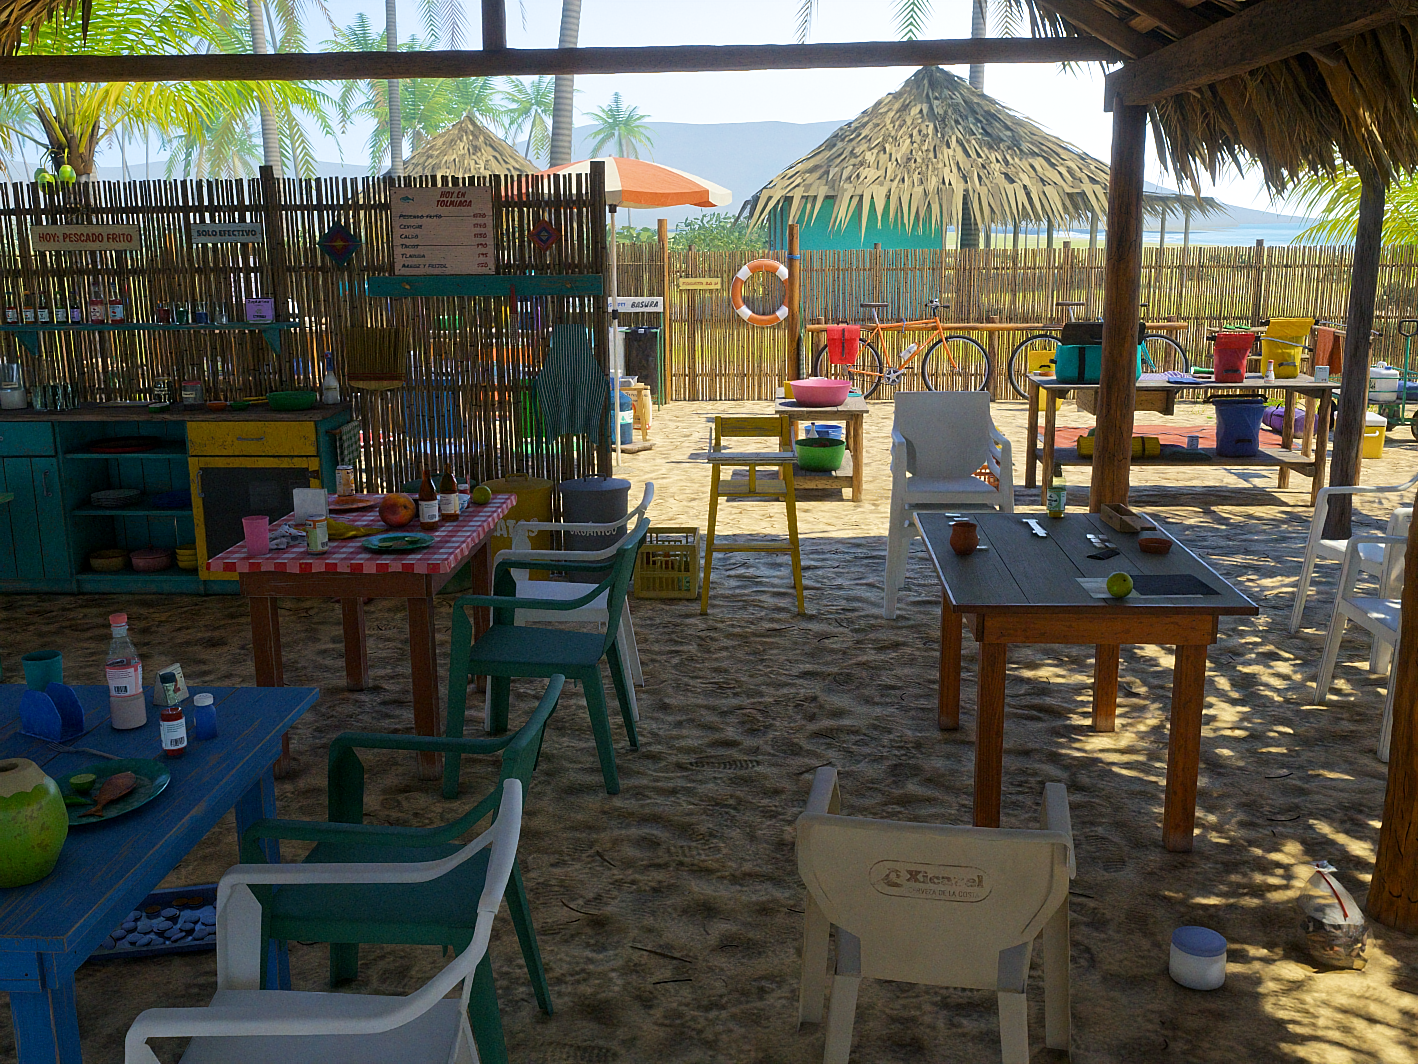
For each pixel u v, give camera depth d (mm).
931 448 6488
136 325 6668
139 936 3434
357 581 4261
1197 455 8563
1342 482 7395
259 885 2598
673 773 4457
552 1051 2959
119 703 2773
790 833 4008
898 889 2365
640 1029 3034
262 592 4290
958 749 4634
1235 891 3628
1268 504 8552
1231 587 3785
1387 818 3367
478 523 4705
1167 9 5426
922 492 6055
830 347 13224
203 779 2533
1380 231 7114
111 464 7022
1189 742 3782
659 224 13321
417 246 6677
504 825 2199
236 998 2396
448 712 4227
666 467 10106
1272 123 5524
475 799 4268
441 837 2552
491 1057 2706
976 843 2291
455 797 4267
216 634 6044
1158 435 11100
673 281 13693
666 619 6196
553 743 4730
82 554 6772
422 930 2677
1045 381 8626
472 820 2550
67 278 6850
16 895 2097
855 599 6501
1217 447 8760
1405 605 3222
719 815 4134
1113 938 3397
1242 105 5699
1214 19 5442
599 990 3191
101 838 2291
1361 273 7171
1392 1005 3100
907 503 6194
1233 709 4983
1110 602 3645
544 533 6642
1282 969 3251
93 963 3333
